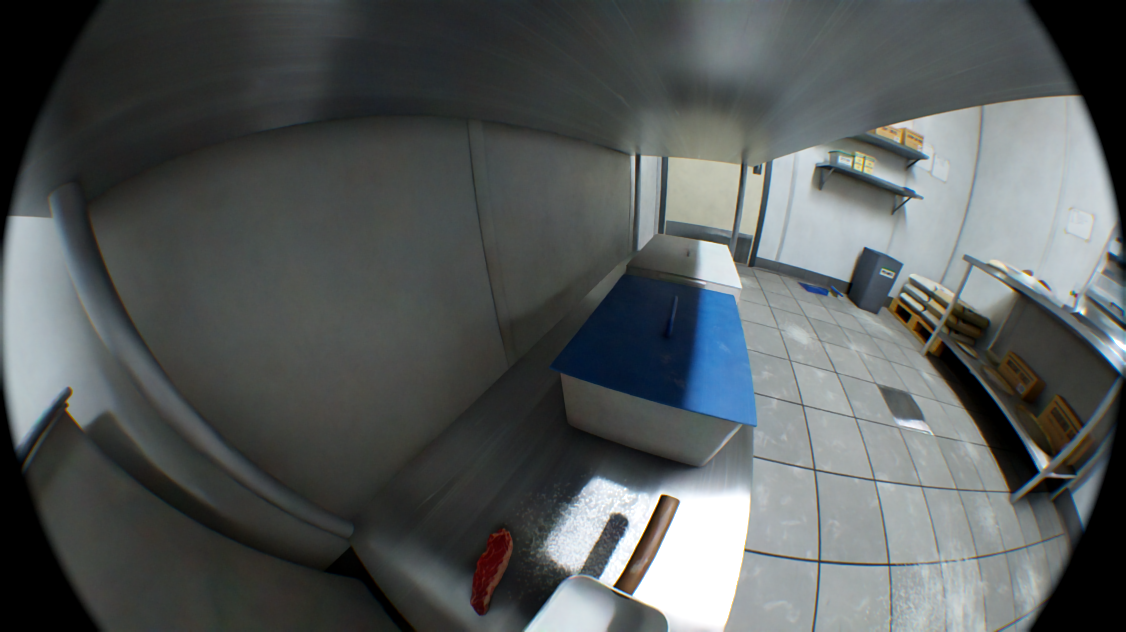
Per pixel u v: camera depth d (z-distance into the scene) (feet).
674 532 0.857
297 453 0.709
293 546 0.538
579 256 3.132
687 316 1.543
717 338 1.314
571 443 1.402
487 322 1.942
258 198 0.449
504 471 1.238
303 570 0.427
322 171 0.655
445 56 0.455
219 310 0.390
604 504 1.048
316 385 0.831
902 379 1.806
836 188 3.737
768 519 1.230
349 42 0.231
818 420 1.892
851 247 4.115
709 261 2.778
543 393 1.775
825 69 0.255
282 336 0.663
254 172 0.396
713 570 0.639
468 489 1.122
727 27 0.279
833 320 3.613
